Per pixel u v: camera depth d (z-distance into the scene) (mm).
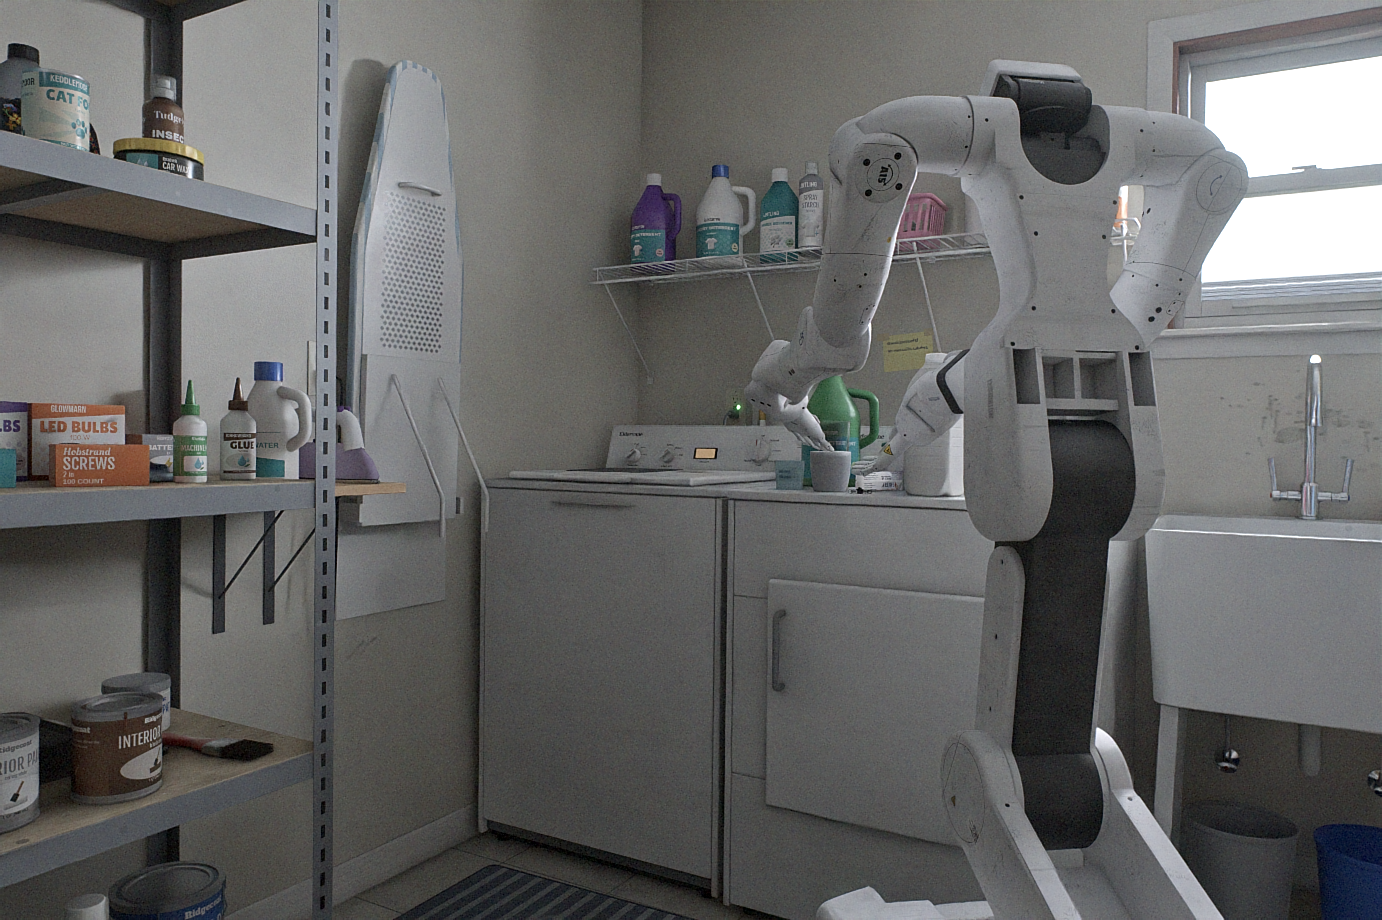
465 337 2458
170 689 1783
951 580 1854
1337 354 2213
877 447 2519
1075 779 1250
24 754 1230
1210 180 1301
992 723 1292
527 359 2669
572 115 2824
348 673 2158
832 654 1947
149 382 1748
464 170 2444
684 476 2234
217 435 1874
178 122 1627
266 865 1986
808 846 2004
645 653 2221
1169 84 2373
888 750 1891
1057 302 1226
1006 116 1241
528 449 2680
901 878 1907
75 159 1213
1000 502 1206
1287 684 1775
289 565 1944
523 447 2661
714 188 2802
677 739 2181
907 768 1872
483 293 2512
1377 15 2185
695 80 3037
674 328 3082
